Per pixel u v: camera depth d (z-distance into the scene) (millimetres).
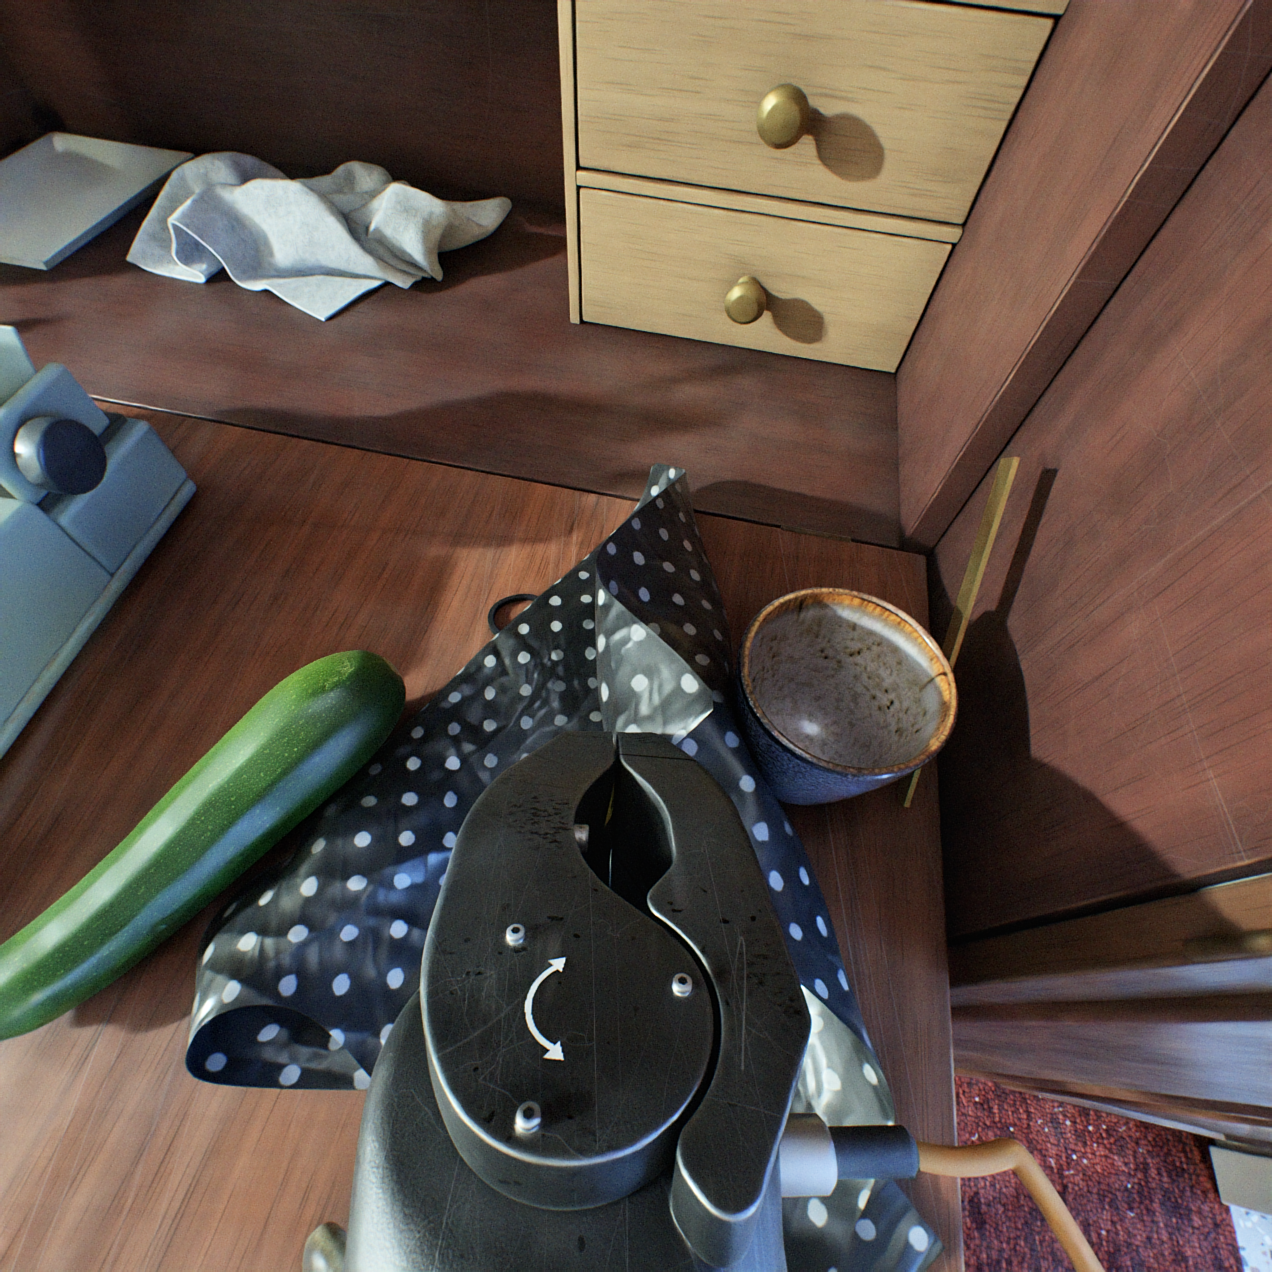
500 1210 81
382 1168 85
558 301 517
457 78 537
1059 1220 103
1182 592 186
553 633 336
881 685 279
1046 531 266
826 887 279
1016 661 268
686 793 149
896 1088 241
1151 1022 209
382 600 349
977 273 356
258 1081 224
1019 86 335
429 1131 89
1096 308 257
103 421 316
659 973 102
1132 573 209
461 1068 86
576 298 483
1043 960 216
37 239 511
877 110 355
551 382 460
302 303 492
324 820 270
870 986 259
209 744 300
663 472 380
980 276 350
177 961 251
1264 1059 260
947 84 340
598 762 164
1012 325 295
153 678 317
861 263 423
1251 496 169
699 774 159
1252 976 159
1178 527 193
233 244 489
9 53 592
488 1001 96
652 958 104
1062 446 267
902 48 332
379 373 455
